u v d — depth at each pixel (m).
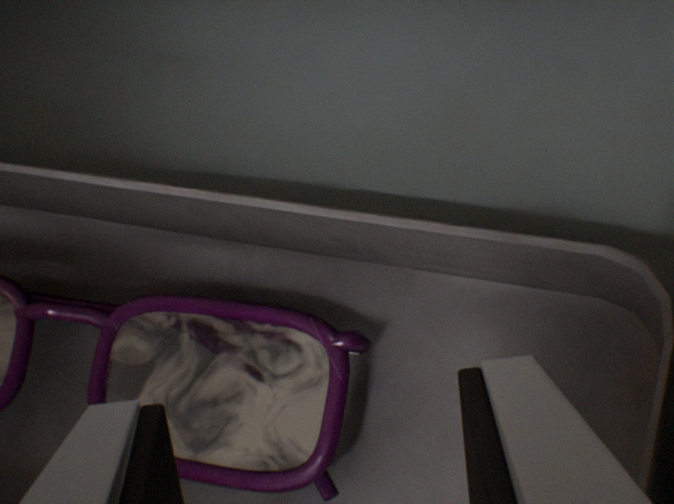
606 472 0.082
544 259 0.224
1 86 0.312
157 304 0.257
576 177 0.249
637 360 0.233
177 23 0.296
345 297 0.259
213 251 0.273
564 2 0.259
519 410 0.093
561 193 0.250
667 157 0.243
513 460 0.085
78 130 0.299
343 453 0.251
